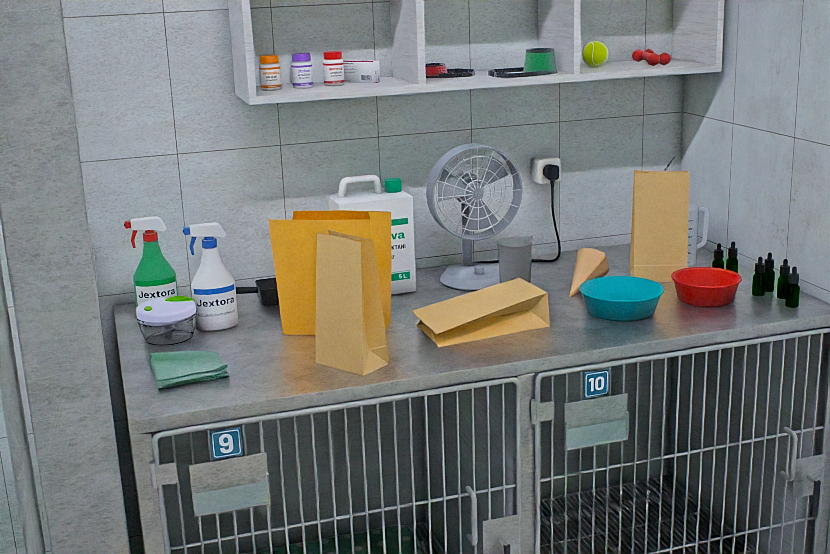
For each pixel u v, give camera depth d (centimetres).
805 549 257.5
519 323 229.2
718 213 279.6
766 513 271.8
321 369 211.7
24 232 101.5
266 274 266.9
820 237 240.7
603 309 232.7
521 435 216.9
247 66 230.8
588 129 283.2
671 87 287.4
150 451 193.6
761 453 270.9
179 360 214.7
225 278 234.3
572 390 301.7
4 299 103.4
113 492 111.3
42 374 105.7
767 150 255.9
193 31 245.8
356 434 284.6
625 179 290.7
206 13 245.6
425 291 259.1
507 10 267.5
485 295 233.7
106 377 107.9
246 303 254.8
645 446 314.8
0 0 95.5
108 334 258.7
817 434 243.5
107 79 242.9
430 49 264.2
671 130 291.0
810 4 234.3
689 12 274.1
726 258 278.5
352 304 205.8
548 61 255.2
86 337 106.1
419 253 278.0
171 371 209.5
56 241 102.7
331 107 260.5
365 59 259.9
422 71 243.1
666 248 258.4
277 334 232.6
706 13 266.7
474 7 264.7
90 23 238.5
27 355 104.8
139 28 242.0
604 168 287.8
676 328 227.6
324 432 281.6
